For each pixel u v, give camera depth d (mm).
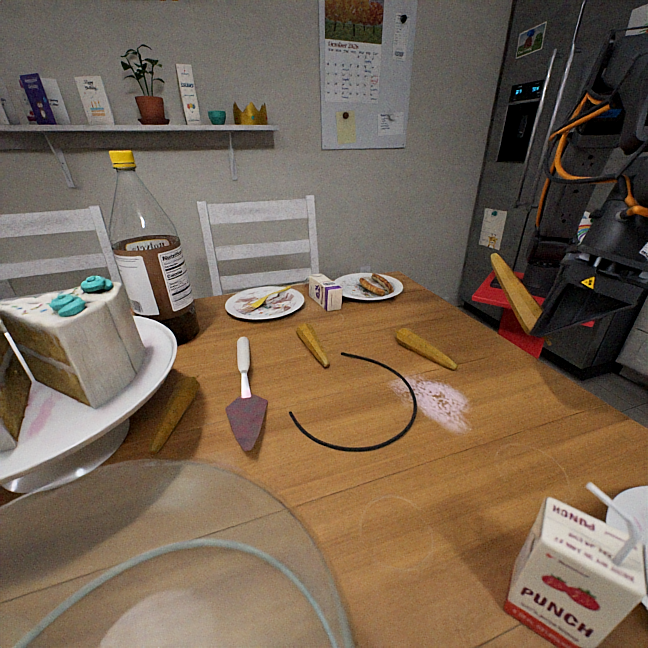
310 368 547
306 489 354
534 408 456
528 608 244
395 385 505
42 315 297
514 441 407
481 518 324
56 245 1485
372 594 271
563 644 235
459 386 500
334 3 1403
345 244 1939
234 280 1215
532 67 1568
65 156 1356
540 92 1547
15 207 1379
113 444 405
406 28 1530
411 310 731
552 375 520
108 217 1500
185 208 1584
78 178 1402
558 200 617
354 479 364
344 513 330
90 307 306
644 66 337
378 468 376
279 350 596
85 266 1121
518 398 475
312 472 373
